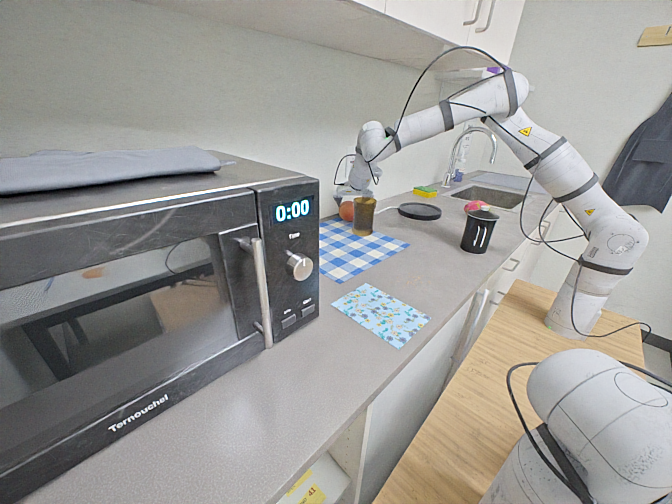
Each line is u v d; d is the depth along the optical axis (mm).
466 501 420
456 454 478
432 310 599
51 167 326
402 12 570
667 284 1631
